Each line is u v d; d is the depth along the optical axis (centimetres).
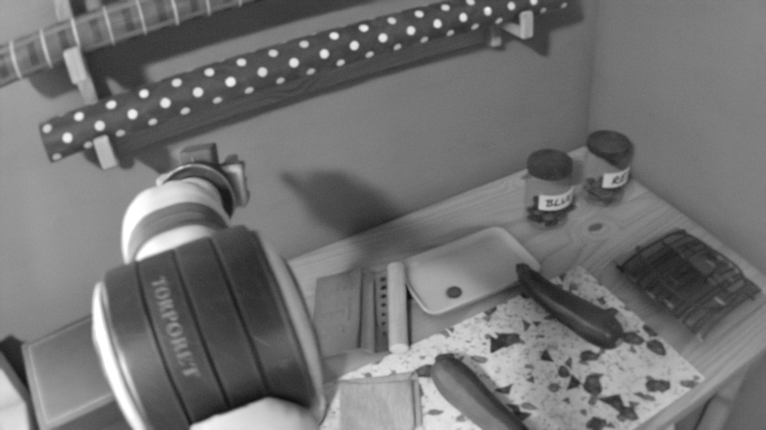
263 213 99.2
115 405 68.6
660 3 94.9
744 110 87.5
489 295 94.6
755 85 83.8
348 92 94.8
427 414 79.6
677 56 96.2
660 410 76.2
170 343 18.4
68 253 86.0
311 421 20.4
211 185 53.8
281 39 85.1
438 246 105.2
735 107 89.0
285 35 85.0
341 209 106.3
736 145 91.5
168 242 23.9
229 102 85.0
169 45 77.9
